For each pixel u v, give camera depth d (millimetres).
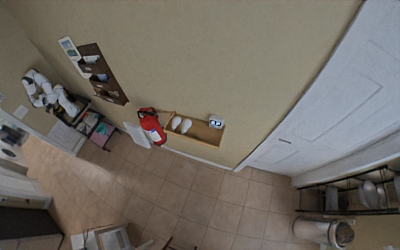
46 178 1357
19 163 1193
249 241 1095
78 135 1700
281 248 988
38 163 1493
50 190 1255
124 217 1237
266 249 1011
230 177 1566
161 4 305
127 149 1786
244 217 1270
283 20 244
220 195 1441
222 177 1570
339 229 595
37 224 688
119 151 1763
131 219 1233
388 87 228
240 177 1560
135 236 1115
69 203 1211
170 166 1657
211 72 501
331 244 549
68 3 299
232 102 606
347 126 505
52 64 911
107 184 1463
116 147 1800
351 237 462
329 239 582
